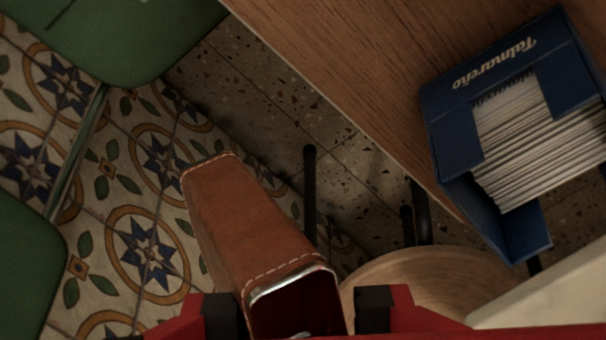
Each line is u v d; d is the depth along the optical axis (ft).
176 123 4.616
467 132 1.675
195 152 4.608
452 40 1.822
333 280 0.645
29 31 2.926
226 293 0.714
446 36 1.816
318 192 5.311
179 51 2.978
